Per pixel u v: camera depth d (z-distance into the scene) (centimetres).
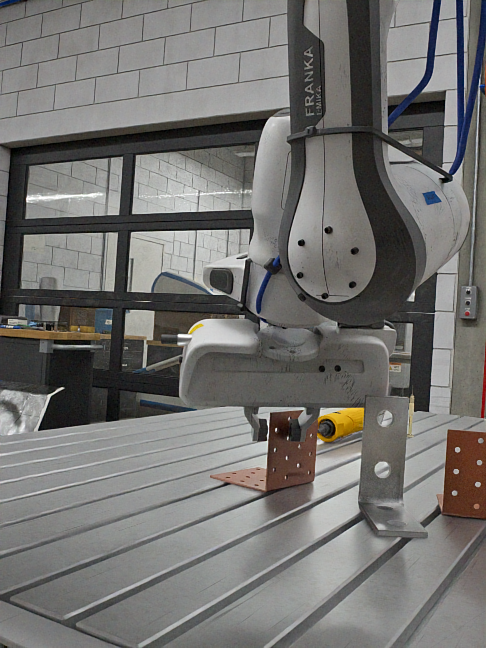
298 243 43.0
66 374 390.7
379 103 40.5
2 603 36.7
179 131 457.1
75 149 503.0
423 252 42.9
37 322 398.5
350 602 39.4
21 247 527.8
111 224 482.6
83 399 407.3
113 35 469.0
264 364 61.3
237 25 419.4
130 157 476.9
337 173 41.5
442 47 356.1
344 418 99.2
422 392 369.9
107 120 467.8
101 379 480.8
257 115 417.8
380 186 40.8
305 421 65.3
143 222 470.5
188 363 59.8
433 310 368.9
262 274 56.1
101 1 476.1
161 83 446.3
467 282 345.6
